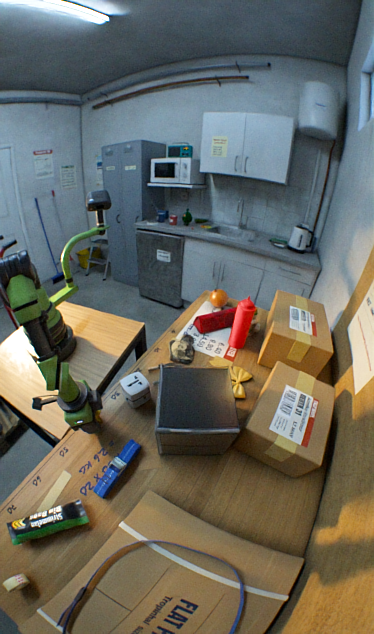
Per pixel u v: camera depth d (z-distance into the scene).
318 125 0.918
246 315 0.595
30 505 0.279
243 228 2.072
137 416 0.488
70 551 0.225
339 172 1.183
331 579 0.114
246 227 2.049
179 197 2.209
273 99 1.114
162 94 1.475
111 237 2.478
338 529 0.196
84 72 1.139
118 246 2.507
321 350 0.502
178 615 0.125
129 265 2.597
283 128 1.098
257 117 1.131
